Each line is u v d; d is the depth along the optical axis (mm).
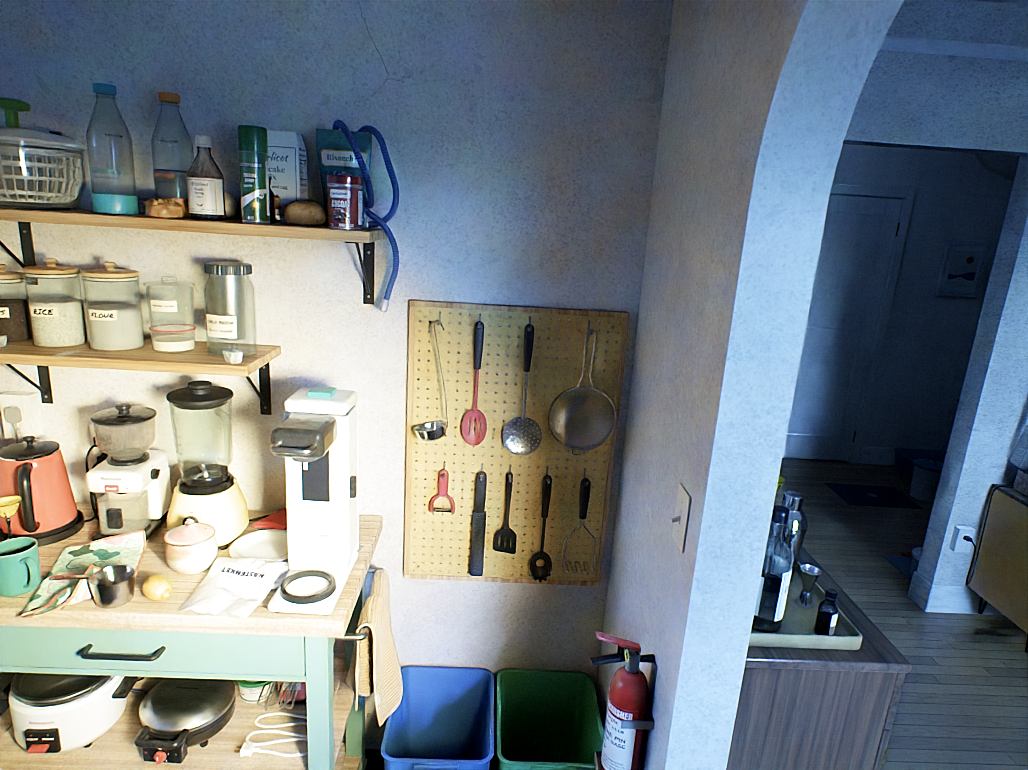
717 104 1148
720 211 1104
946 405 5008
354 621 1775
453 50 1503
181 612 1314
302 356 1680
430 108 1534
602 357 1680
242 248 1606
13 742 1503
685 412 1239
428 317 1641
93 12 1463
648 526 1465
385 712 1582
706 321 1146
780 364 1046
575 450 1745
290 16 1476
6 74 1491
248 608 1331
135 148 1539
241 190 1386
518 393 1699
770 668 1315
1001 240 2783
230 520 1562
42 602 1305
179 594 1373
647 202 1603
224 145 1543
